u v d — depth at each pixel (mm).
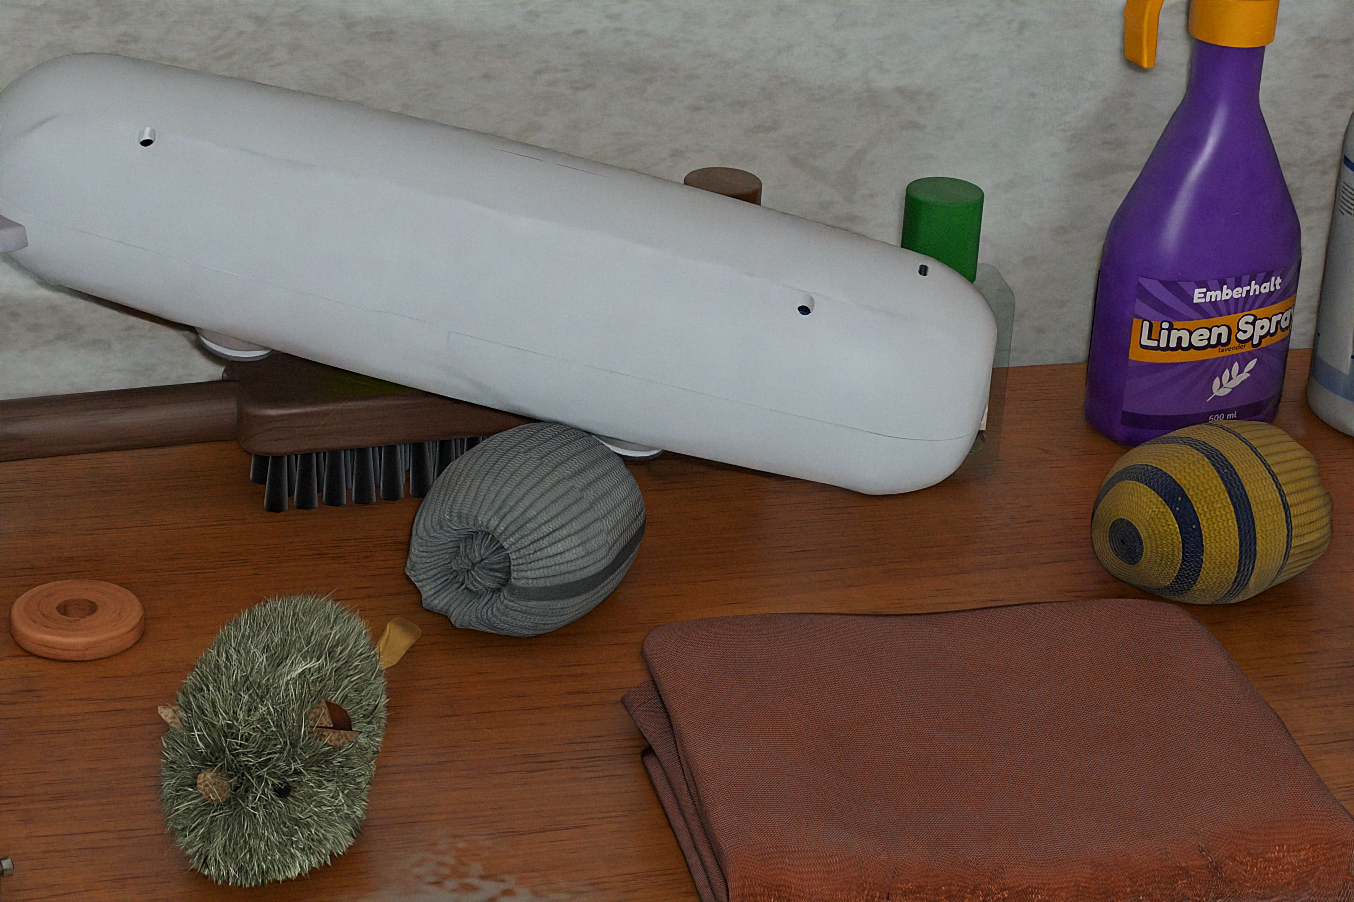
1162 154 1291
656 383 1155
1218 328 1303
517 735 1096
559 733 1099
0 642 1133
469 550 1147
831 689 1064
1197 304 1294
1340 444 1340
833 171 1359
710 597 1191
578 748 1091
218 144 1154
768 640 1084
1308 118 1409
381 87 1292
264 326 1171
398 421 1229
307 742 974
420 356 1166
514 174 1161
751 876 965
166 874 1010
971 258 1253
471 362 1161
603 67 1313
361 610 1168
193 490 1245
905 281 1162
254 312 1166
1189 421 1317
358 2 1275
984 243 1392
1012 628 1113
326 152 1156
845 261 1162
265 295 1159
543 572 1133
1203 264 1289
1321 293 1352
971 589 1208
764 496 1268
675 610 1181
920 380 1151
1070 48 1365
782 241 1163
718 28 1319
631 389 1157
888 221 1376
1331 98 1407
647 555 1218
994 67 1359
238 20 1265
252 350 1207
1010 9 1350
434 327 1157
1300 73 1398
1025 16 1353
